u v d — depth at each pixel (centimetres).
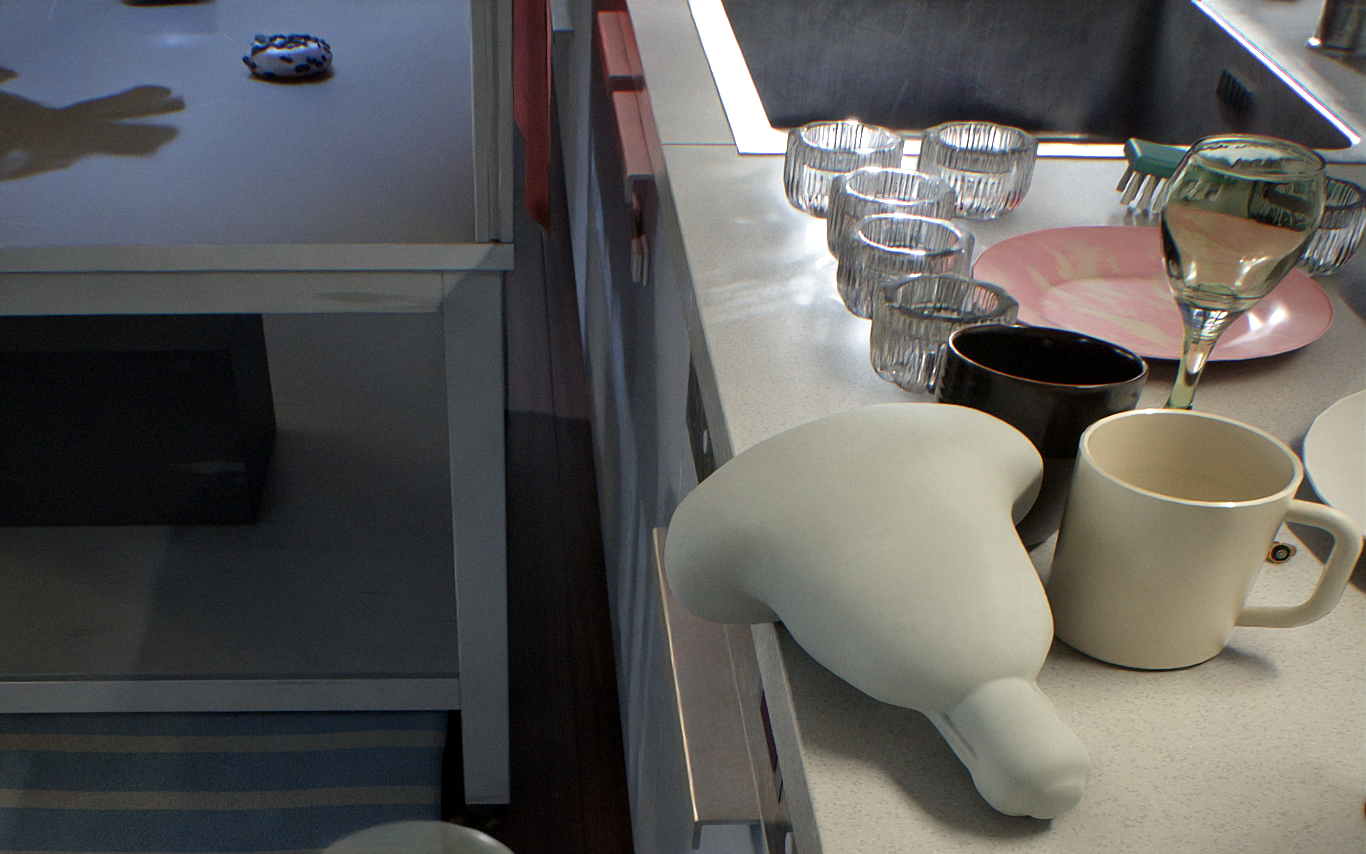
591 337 233.6
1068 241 98.3
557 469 251.4
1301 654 70.2
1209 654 69.0
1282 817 62.3
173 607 183.7
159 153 153.3
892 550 63.0
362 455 209.0
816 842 61.8
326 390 222.0
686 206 106.0
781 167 111.5
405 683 176.6
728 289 96.6
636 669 165.2
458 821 191.7
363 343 232.5
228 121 159.9
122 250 137.6
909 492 63.9
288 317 238.6
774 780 80.9
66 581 187.3
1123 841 61.2
